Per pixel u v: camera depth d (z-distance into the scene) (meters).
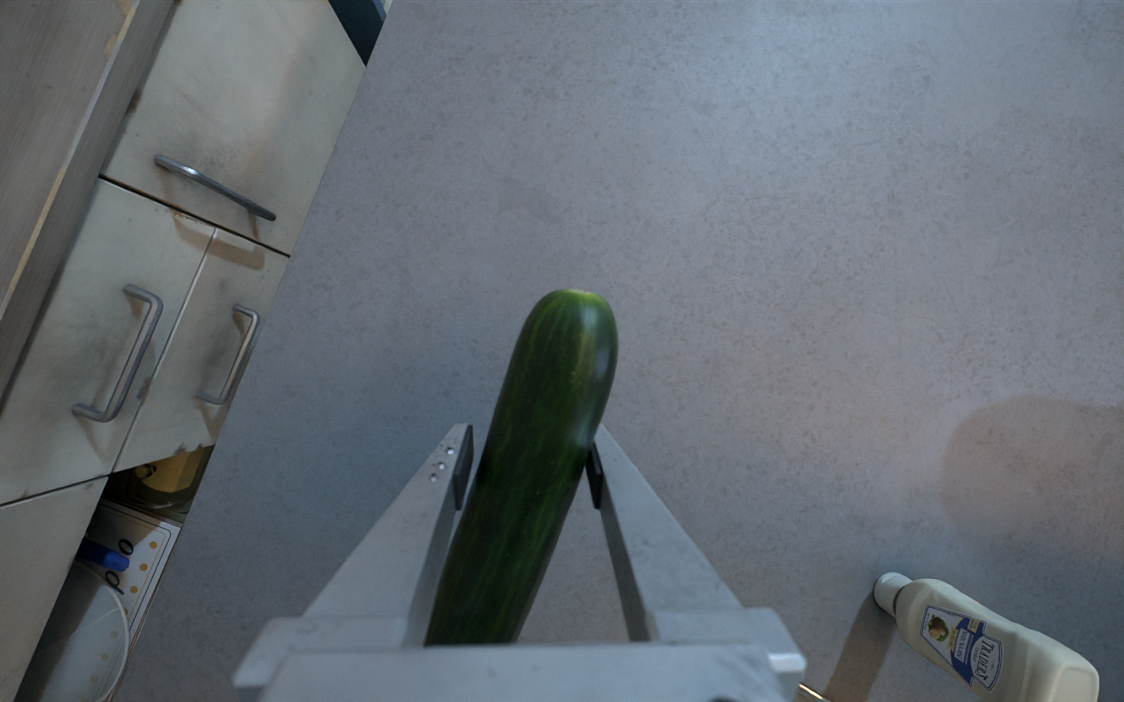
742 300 0.432
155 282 0.434
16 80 0.316
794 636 0.432
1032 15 0.448
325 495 0.412
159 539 0.723
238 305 0.557
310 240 0.413
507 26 0.422
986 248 0.444
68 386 0.391
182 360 0.508
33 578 0.432
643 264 0.427
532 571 0.141
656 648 0.058
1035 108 0.447
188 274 0.469
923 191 0.441
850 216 0.437
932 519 0.440
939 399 0.441
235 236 0.512
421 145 0.418
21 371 0.349
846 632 0.435
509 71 0.422
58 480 0.417
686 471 0.428
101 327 0.399
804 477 0.434
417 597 0.088
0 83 0.315
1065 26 0.449
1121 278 0.451
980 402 0.443
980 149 0.444
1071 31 0.450
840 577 0.435
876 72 0.440
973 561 0.442
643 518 0.109
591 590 0.423
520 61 0.423
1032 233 0.446
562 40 0.425
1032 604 0.444
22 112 0.316
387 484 0.415
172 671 0.405
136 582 0.721
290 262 0.412
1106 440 0.449
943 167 0.442
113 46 0.319
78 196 0.333
